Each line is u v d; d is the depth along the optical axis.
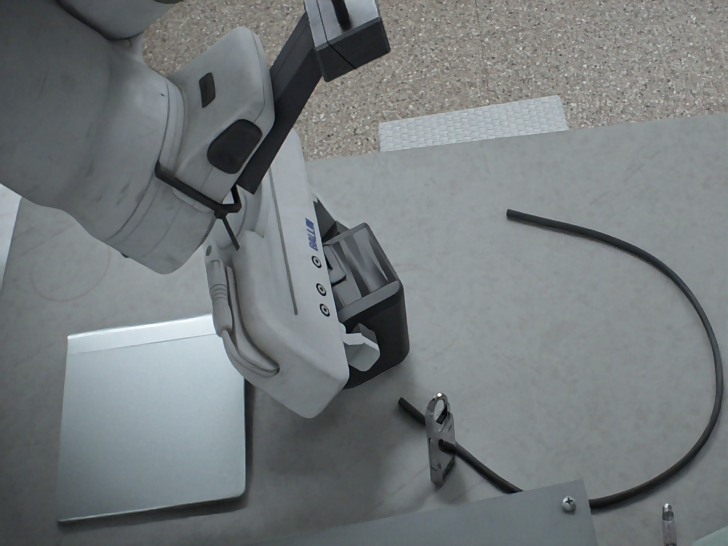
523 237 0.923
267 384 0.715
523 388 0.834
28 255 0.930
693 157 0.971
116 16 0.677
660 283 0.889
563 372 0.842
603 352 0.851
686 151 0.975
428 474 0.793
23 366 0.860
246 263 0.720
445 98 2.639
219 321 0.689
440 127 1.715
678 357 0.846
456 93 2.648
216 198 0.702
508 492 0.783
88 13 0.675
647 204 0.940
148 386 0.827
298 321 0.724
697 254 0.905
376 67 2.714
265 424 0.822
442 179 0.965
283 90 0.704
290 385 0.718
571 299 0.883
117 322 0.884
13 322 0.887
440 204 0.948
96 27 0.685
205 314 0.860
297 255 0.766
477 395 0.832
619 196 0.946
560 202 0.944
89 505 0.777
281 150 0.827
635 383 0.833
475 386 0.837
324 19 0.697
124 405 0.818
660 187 0.951
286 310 0.720
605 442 0.804
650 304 0.877
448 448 0.777
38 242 0.938
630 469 0.790
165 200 0.687
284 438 0.815
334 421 0.822
